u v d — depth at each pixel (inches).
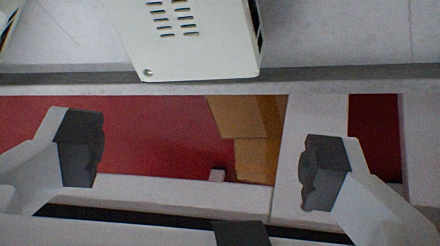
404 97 17.46
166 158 76.51
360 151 5.14
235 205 15.32
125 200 16.37
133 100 66.56
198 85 11.24
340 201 5.07
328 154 5.04
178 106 65.31
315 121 17.14
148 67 10.37
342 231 13.98
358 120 59.39
